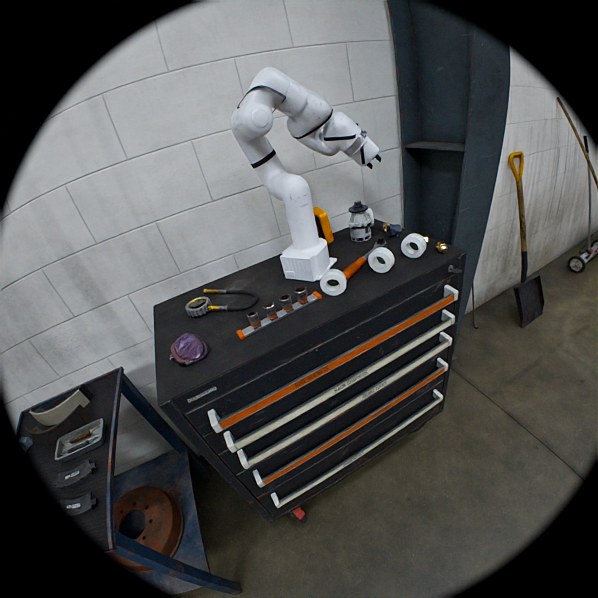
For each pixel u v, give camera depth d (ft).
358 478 4.150
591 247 7.431
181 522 3.151
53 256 2.629
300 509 3.565
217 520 3.962
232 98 2.717
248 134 2.116
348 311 2.277
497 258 6.131
